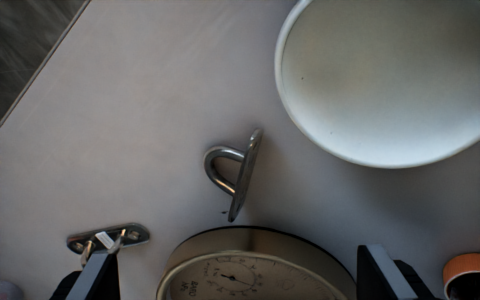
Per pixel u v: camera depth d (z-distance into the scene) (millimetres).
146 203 335
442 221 300
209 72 269
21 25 573
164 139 301
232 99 276
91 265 159
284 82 240
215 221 333
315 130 254
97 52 274
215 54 262
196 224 338
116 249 347
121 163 318
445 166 277
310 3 217
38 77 290
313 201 308
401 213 302
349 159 256
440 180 283
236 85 270
